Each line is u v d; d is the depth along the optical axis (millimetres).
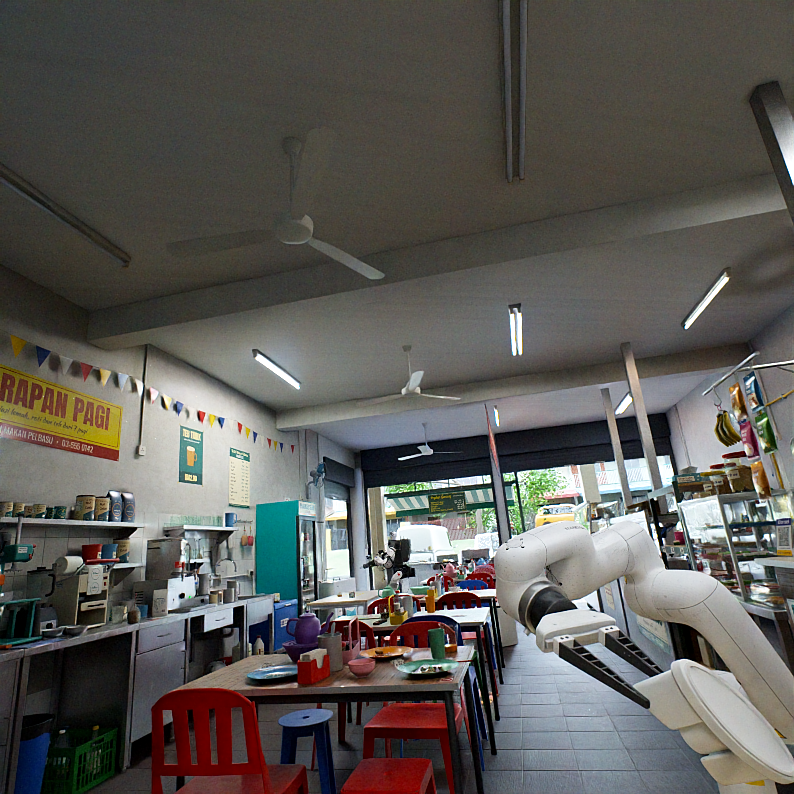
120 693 3446
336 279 3871
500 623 6197
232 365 5808
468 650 2393
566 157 3042
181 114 2539
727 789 794
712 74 2562
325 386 6793
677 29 2316
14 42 2135
